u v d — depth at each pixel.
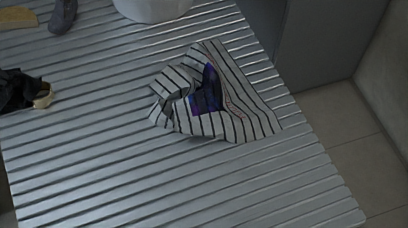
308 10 1.768
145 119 1.299
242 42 1.459
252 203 1.185
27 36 1.431
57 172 1.203
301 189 1.224
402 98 1.993
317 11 1.792
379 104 2.158
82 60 1.394
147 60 1.405
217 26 1.490
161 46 1.436
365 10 1.894
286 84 2.145
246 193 1.202
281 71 2.043
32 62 1.381
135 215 1.154
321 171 1.241
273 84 1.381
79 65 1.390
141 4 1.408
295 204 1.202
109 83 1.355
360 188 2.006
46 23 1.462
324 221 1.179
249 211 1.173
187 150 1.262
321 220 1.170
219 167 1.233
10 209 1.885
